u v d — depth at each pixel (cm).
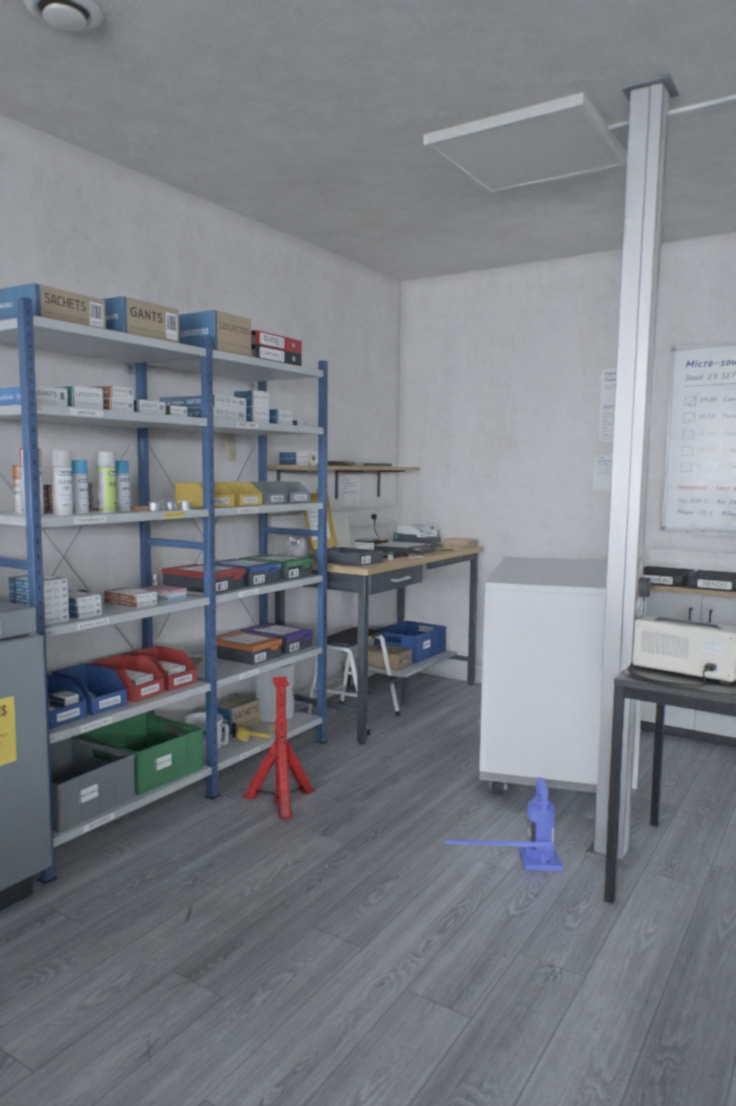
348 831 292.6
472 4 204.2
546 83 245.3
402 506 521.3
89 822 268.3
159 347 279.2
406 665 456.9
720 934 230.6
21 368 236.6
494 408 478.2
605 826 273.8
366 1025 191.4
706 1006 199.8
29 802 235.8
